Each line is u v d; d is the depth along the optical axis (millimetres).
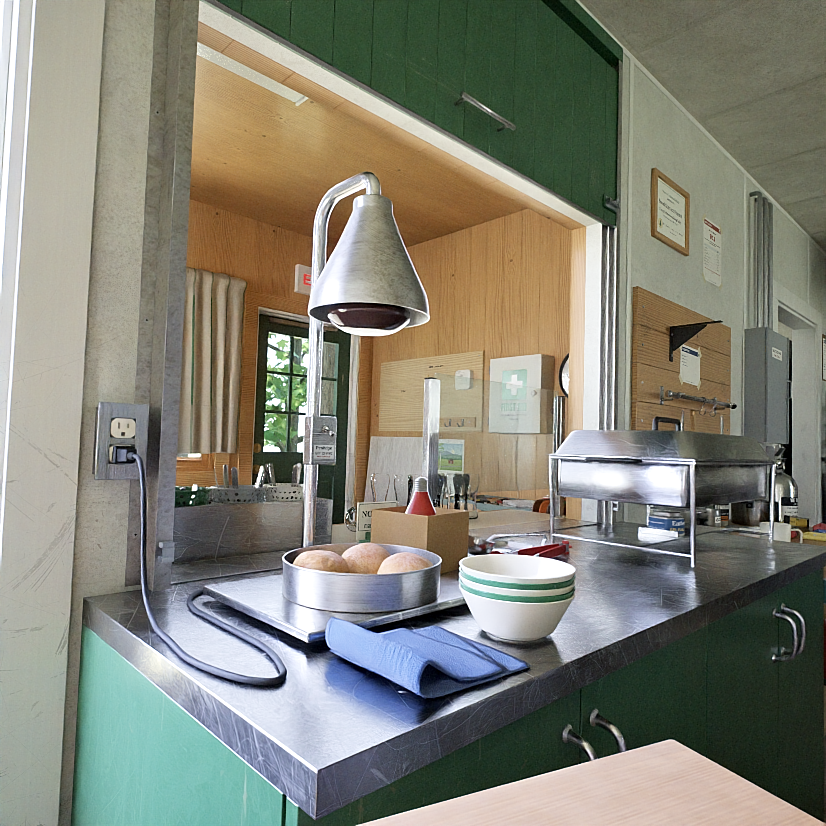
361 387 4418
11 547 806
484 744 598
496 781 611
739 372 2879
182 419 3420
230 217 3726
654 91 2258
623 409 2055
